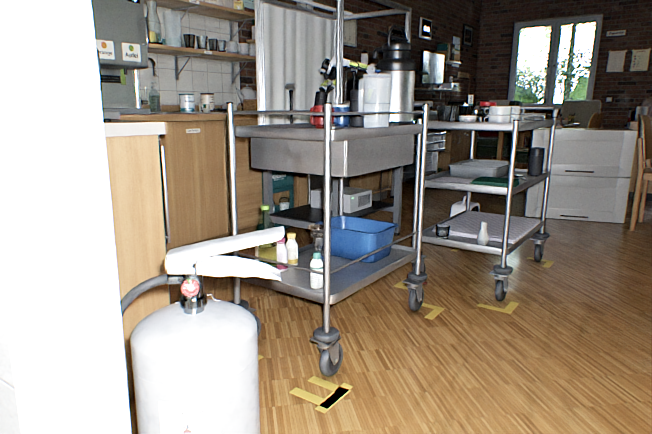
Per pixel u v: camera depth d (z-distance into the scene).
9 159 0.591
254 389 0.826
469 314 2.338
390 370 1.840
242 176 3.436
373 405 1.626
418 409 1.607
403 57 2.008
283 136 1.692
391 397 1.671
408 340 2.075
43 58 0.574
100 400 0.692
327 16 3.652
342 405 1.625
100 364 0.685
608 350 2.009
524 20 8.122
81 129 0.620
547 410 1.610
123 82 2.832
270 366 1.863
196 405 0.751
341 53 2.832
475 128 2.389
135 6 2.728
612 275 2.896
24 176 0.578
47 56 0.577
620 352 1.994
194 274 0.755
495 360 1.919
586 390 1.726
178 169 2.984
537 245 3.092
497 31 8.369
